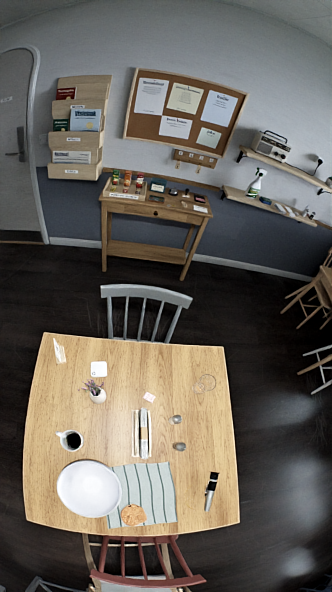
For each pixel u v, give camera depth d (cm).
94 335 163.9
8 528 58.5
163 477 63.3
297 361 194.7
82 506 47.1
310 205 174.9
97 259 207.2
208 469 67.9
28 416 63.2
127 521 50.4
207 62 79.9
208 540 92.7
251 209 183.3
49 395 70.0
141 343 91.4
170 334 113.3
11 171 130.8
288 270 255.1
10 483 85.9
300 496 119.0
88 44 56.3
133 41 61.7
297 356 198.1
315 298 257.5
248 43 60.3
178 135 127.1
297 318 227.6
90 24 34.0
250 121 116.7
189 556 82.1
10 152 116.4
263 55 68.0
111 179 147.1
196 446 72.4
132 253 194.6
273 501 115.9
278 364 187.9
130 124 118.0
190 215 153.3
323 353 208.6
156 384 83.0
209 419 79.4
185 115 114.5
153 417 75.5
